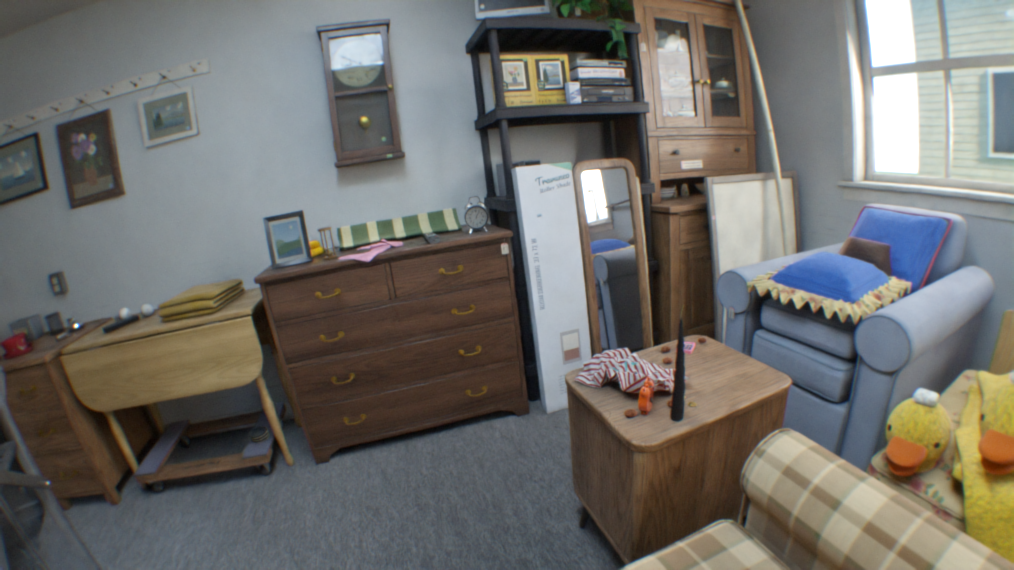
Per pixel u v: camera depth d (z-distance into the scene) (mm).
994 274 1202
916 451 667
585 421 1029
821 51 1773
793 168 2171
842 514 530
